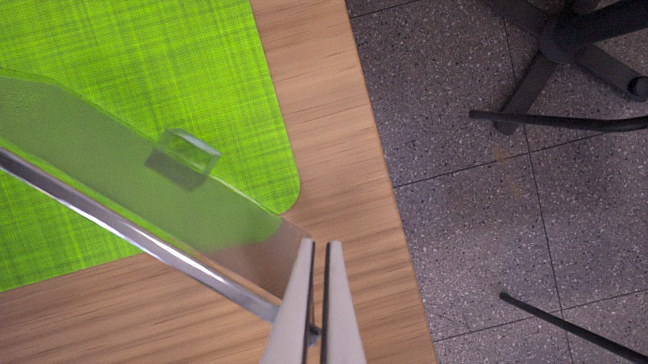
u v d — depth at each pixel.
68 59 0.251
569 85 0.997
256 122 0.258
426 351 0.279
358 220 0.268
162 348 0.275
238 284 0.132
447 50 0.981
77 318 0.271
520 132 1.008
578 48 0.912
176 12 0.249
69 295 0.269
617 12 0.751
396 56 0.980
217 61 0.253
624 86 0.971
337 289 0.131
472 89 0.993
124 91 0.254
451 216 1.028
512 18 0.948
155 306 0.271
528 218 1.033
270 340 0.116
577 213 1.034
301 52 0.255
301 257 0.142
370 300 0.274
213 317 0.273
